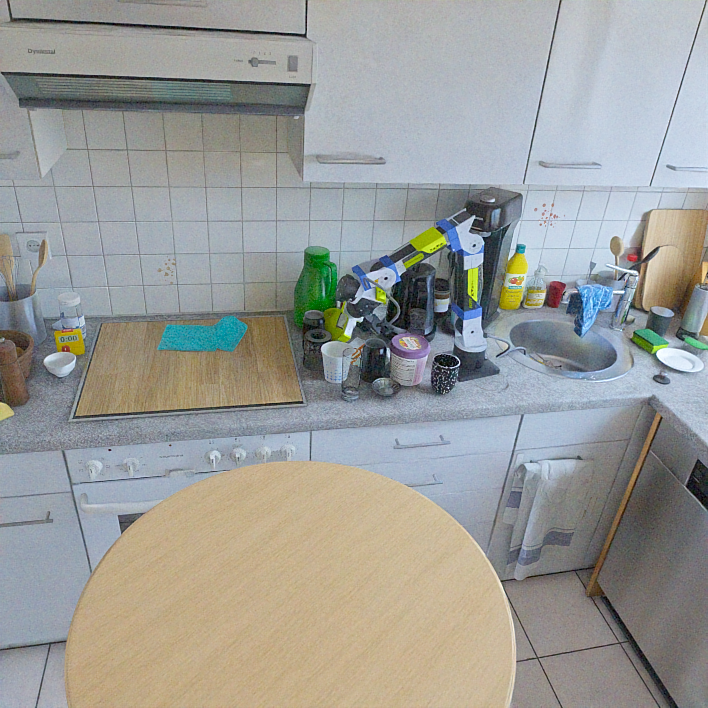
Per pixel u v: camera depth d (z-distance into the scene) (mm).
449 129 1519
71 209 1736
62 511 1543
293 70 1196
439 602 860
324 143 1472
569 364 2148
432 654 791
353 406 1597
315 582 875
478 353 1740
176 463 1541
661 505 1767
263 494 1020
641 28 1489
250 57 1177
